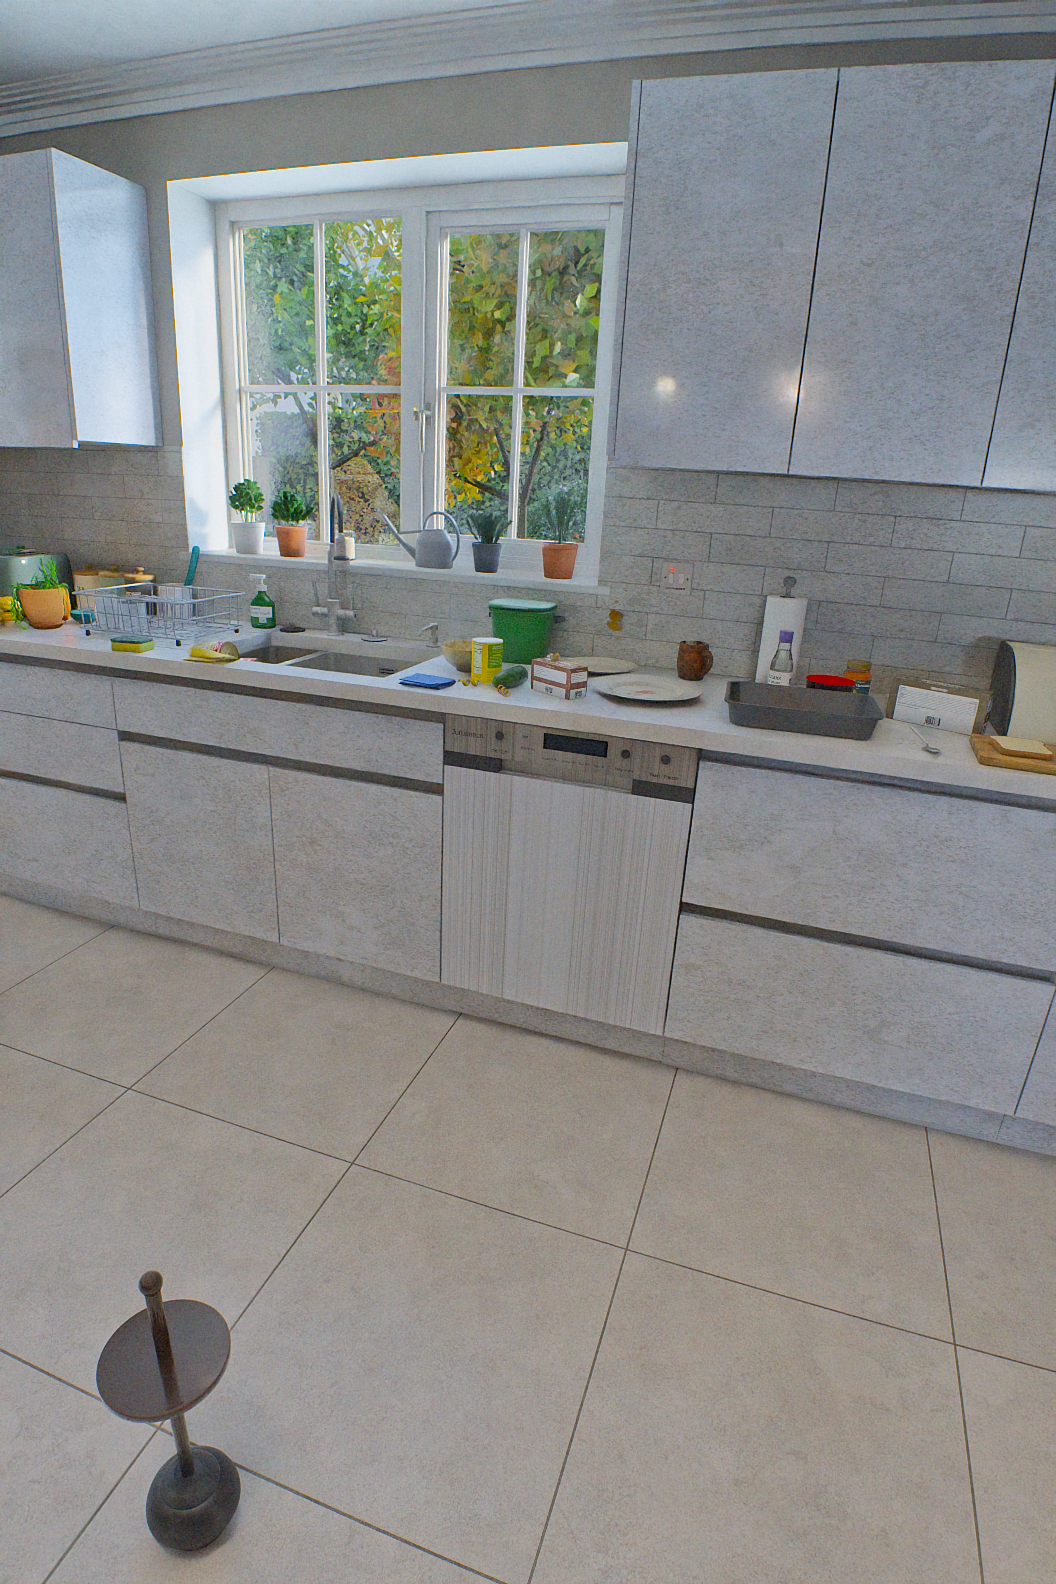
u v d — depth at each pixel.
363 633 2.628
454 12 1.895
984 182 1.512
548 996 2.120
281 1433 1.241
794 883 1.817
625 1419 1.290
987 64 1.451
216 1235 1.576
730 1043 1.995
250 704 2.133
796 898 1.826
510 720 1.891
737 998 1.950
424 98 2.085
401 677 2.078
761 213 1.647
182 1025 2.181
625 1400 1.319
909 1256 1.605
